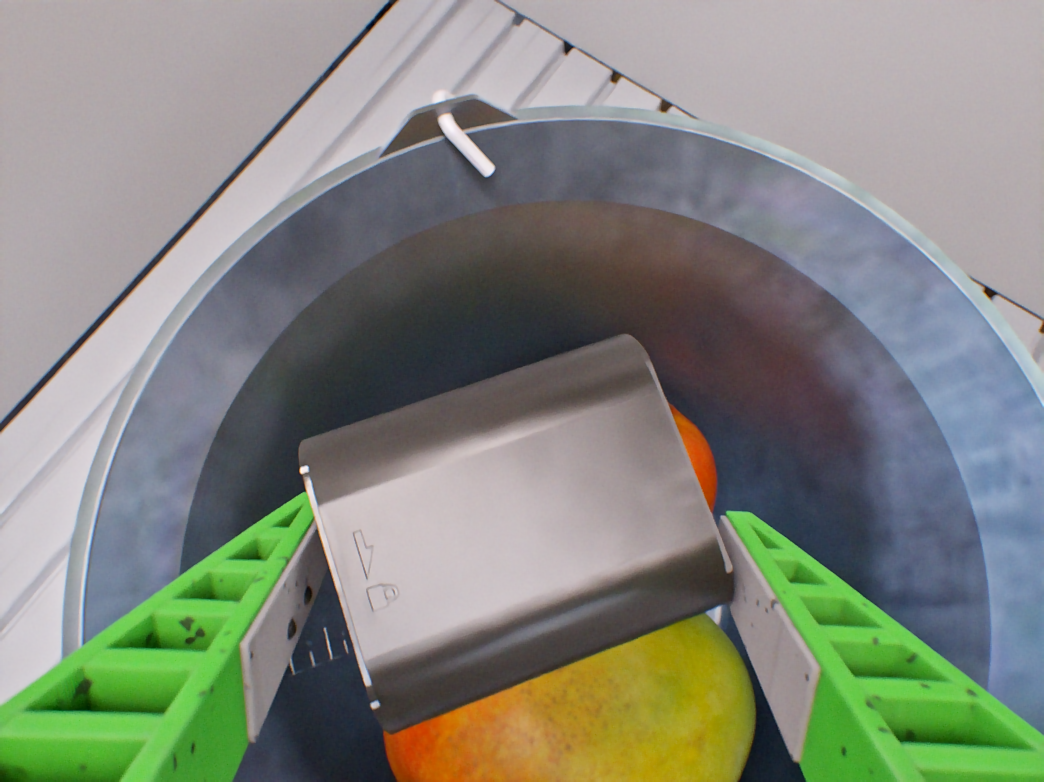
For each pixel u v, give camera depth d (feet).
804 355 1.050
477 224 0.979
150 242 1.596
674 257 1.045
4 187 1.221
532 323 1.252
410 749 0.880
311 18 1.631
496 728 0.821
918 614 0.949
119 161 1.395
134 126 1.379
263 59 1.573
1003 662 0.814
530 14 1.827
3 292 1.341
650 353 1.289
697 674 0.889
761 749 1.124
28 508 1.480
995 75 1.275
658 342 1.250
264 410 0.947
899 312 0.890
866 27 1.338
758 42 1.500
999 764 0.238
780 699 0.314
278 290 0.866
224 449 0.890
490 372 1.386
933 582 0.932
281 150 1.720
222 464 0.893
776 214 0.913
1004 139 1.363
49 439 1.518
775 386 1.142
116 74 1.281
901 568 0.989
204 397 0.836
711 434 1.369
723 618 1.443
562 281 1.140
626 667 0.860
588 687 0.837
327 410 1.097
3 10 1.061
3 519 1.496
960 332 0.843
